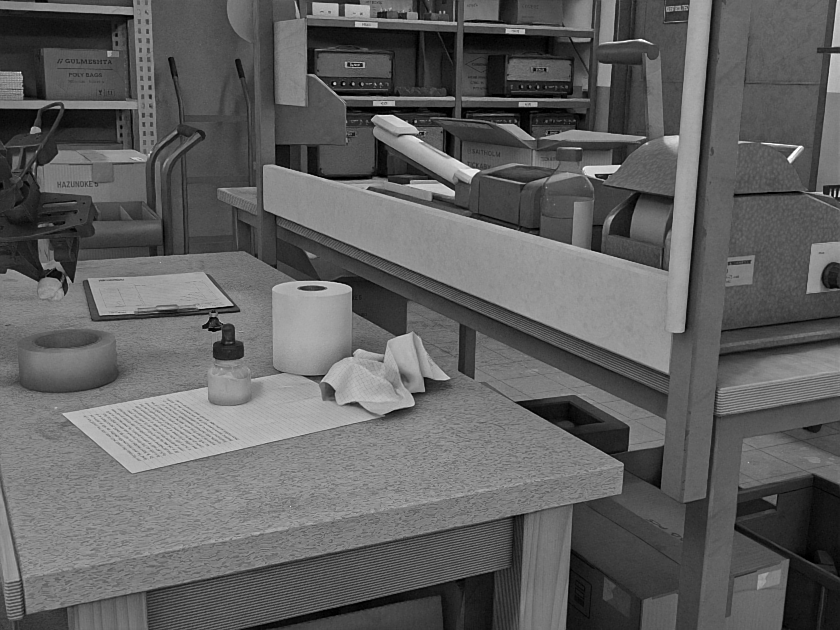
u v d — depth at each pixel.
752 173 1.095
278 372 1.286
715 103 0.911
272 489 0.922
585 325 1.130
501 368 4.146
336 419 1.112
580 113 5.766
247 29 2.266
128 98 4.882
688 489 1.001
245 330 1.494
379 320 3.257
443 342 4.537
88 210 1.111
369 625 1.102
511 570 1.048
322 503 0.894
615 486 1.003
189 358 1.341
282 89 2.096
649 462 2.229
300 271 3.305
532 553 1.026
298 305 1.250
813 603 1.488
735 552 1.382
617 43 1.213
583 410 2.408
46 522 0.846
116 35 4.861
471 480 0.952
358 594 0.966
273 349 1.299
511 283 1.268
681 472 0.996
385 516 0.889
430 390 1.224
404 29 4.989
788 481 1.791
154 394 1.188
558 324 1.179
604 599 1.323
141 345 1.401
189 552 0.812
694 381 0.973
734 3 0.894
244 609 0.913
